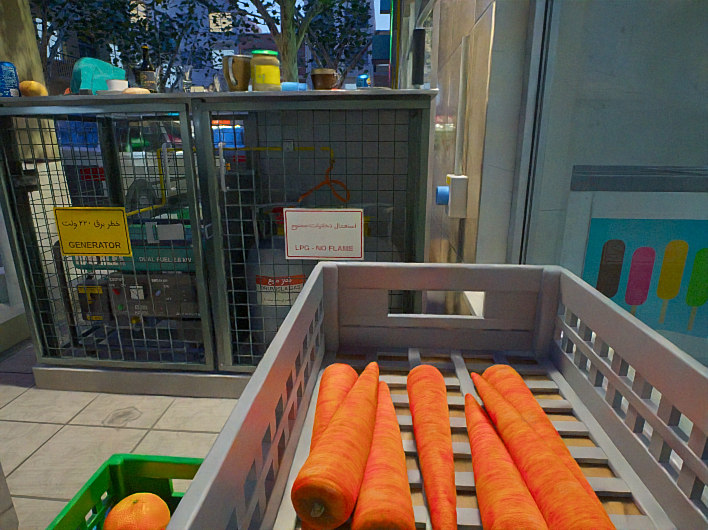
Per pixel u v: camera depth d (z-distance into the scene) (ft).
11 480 3.901
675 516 0.790
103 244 4.745
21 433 4.550
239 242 5.700
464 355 1.458
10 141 4.705
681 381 0.787
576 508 0.701
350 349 1.497
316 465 0.745
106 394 5.293
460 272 1.404
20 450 4.293
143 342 5.964
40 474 3.981
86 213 4.656
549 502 0.733
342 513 0.708
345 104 4.158
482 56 3.158
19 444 4.380
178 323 5.568
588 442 1.047
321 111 6.158
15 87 4.598
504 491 0.753
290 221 4.516
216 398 5.221
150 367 5.166
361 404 0.949
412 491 0.904
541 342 1.418
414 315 1.485
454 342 1.490
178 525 0.445
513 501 0.726
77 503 1.523
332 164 6.154
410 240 6.199
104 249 4.761
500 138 3.097
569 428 1.073
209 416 4.874
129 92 4.478
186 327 5.576
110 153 6.477
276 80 4.470
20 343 6.653
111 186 6.520
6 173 4.701
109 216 4.646
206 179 4.558
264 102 4.207
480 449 0.896
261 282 5.228
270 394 0.767
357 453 0.801
